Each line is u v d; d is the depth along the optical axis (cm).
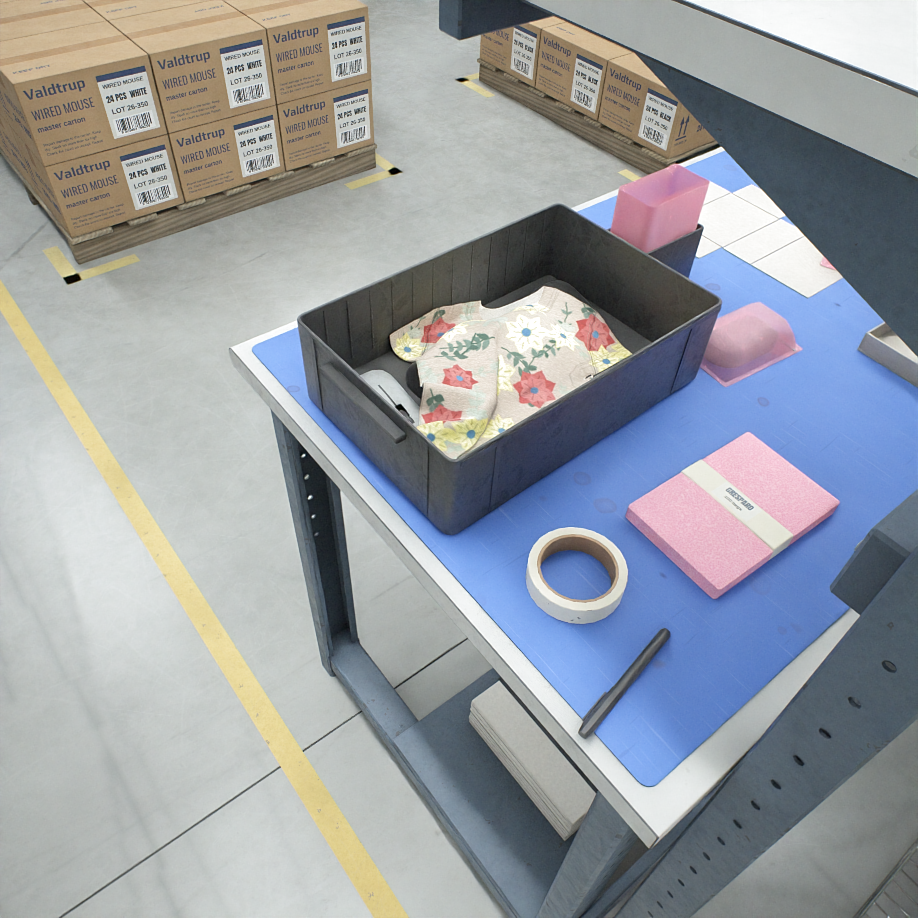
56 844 142.8
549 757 133.5
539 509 84.8
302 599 179.5
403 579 184.2
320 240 279.6
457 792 137.6
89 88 232.0
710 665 72.9
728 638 74.9
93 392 222.9
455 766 140.7
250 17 259.8
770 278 116.1
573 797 129.1
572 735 68.1
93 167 246.6
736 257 119.6
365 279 264.6
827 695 52.7
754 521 81.9
